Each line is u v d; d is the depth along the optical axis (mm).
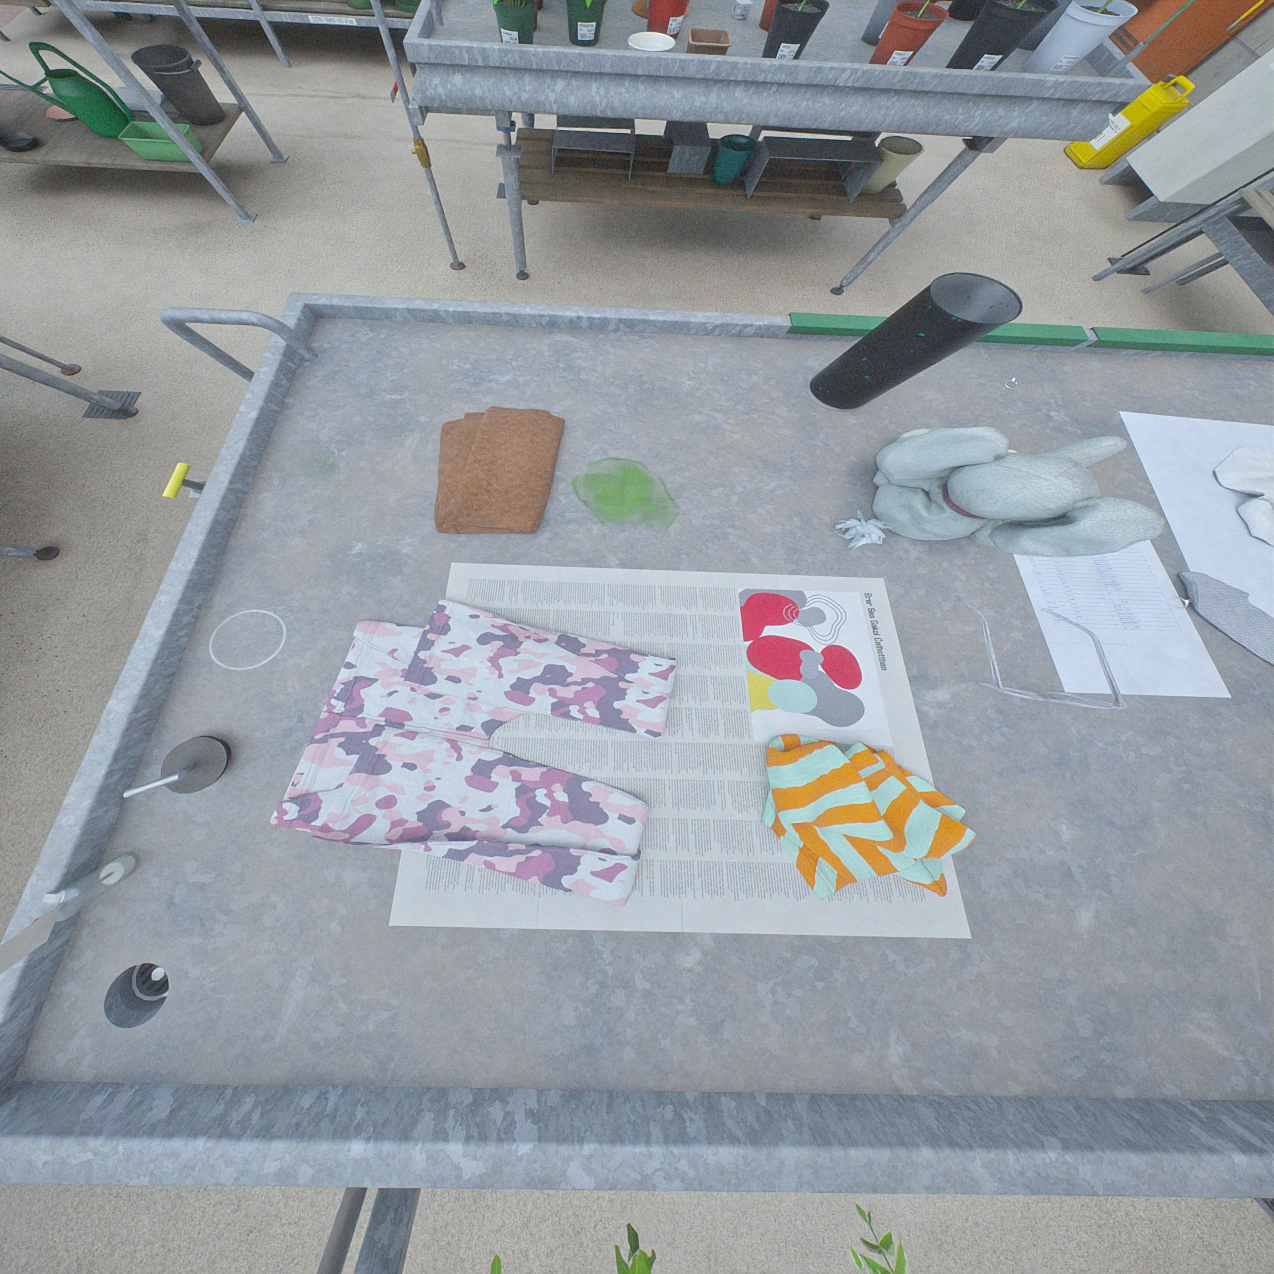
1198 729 426
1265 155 1588
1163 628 465
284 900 351
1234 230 1379
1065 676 442
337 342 590
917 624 459
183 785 368
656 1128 293
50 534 1166
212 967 334
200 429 1313
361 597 452
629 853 360
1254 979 351
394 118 2027
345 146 1925
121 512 1197
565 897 357
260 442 511
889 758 379
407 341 594
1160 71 2017
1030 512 345
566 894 358
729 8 1055
